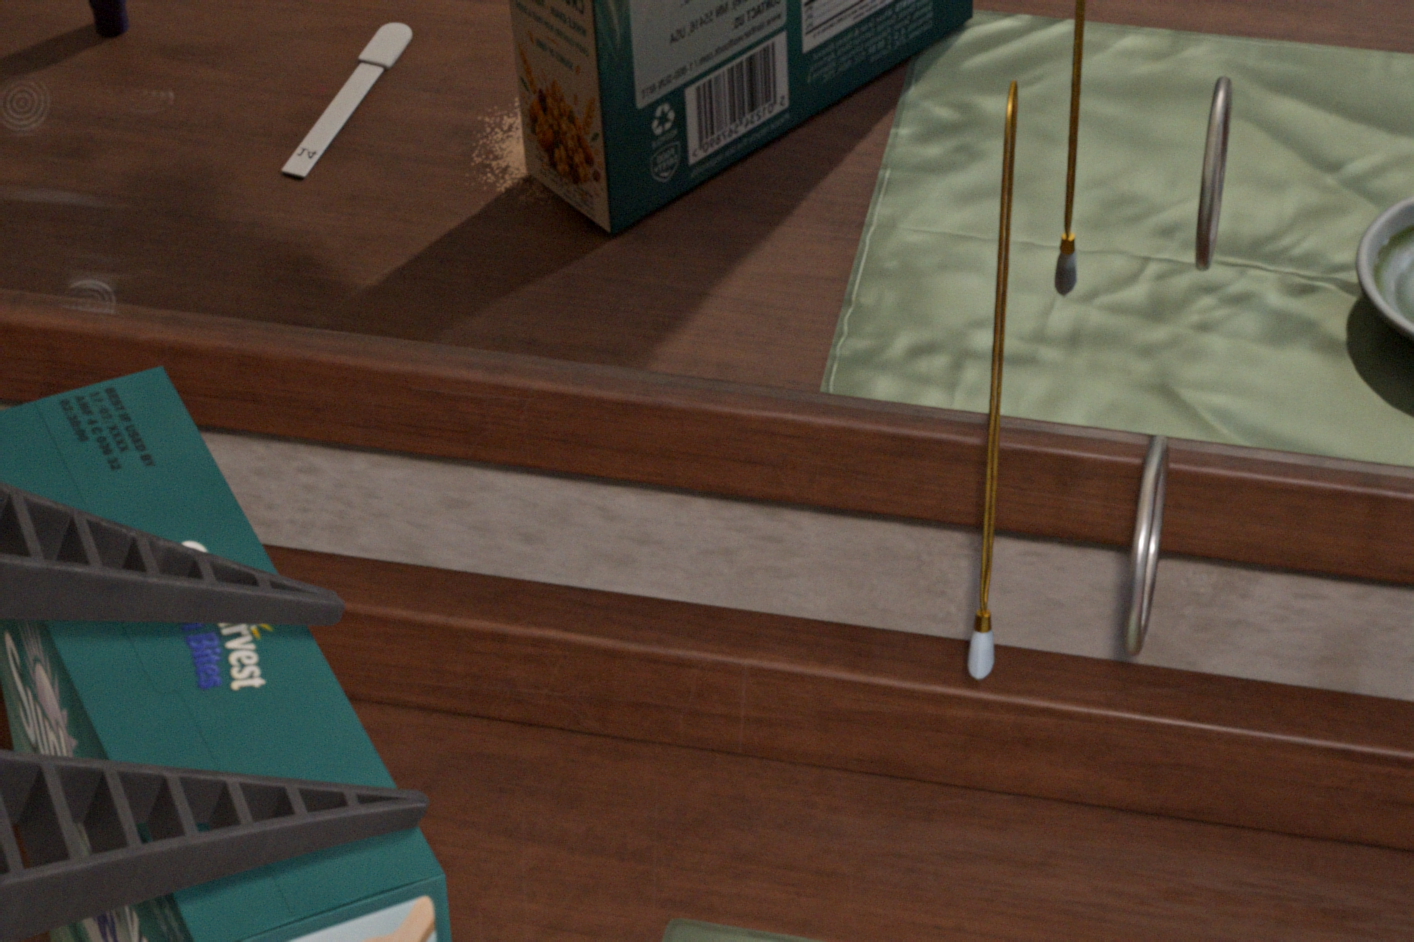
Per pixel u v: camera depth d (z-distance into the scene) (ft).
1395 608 4.084
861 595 4.244
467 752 4.049
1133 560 3.327
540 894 3.876
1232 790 3.908
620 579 4.310
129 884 2.164
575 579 4.325
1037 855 3.916
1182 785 3.919
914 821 3.959
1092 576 4.150
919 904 3.860
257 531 4.388
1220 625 4.155
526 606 4.019
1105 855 3.916
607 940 3.823
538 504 4.263
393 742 4.063
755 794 3.993
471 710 4.081
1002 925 3.835
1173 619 4.164
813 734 3.990
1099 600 4.170
